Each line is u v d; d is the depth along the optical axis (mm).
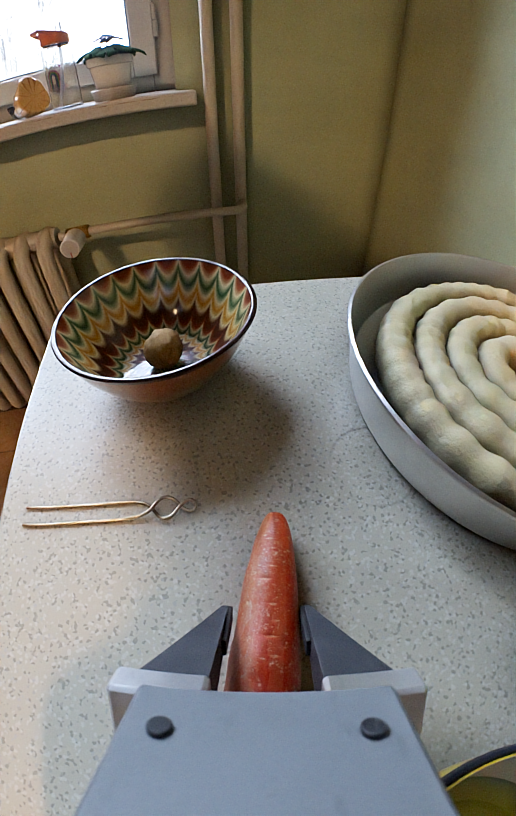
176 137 693
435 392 232
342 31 548
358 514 209
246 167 777
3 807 98
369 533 201
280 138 731
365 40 564
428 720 132
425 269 343
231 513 212
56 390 280
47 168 677
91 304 269
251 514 211
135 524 207
